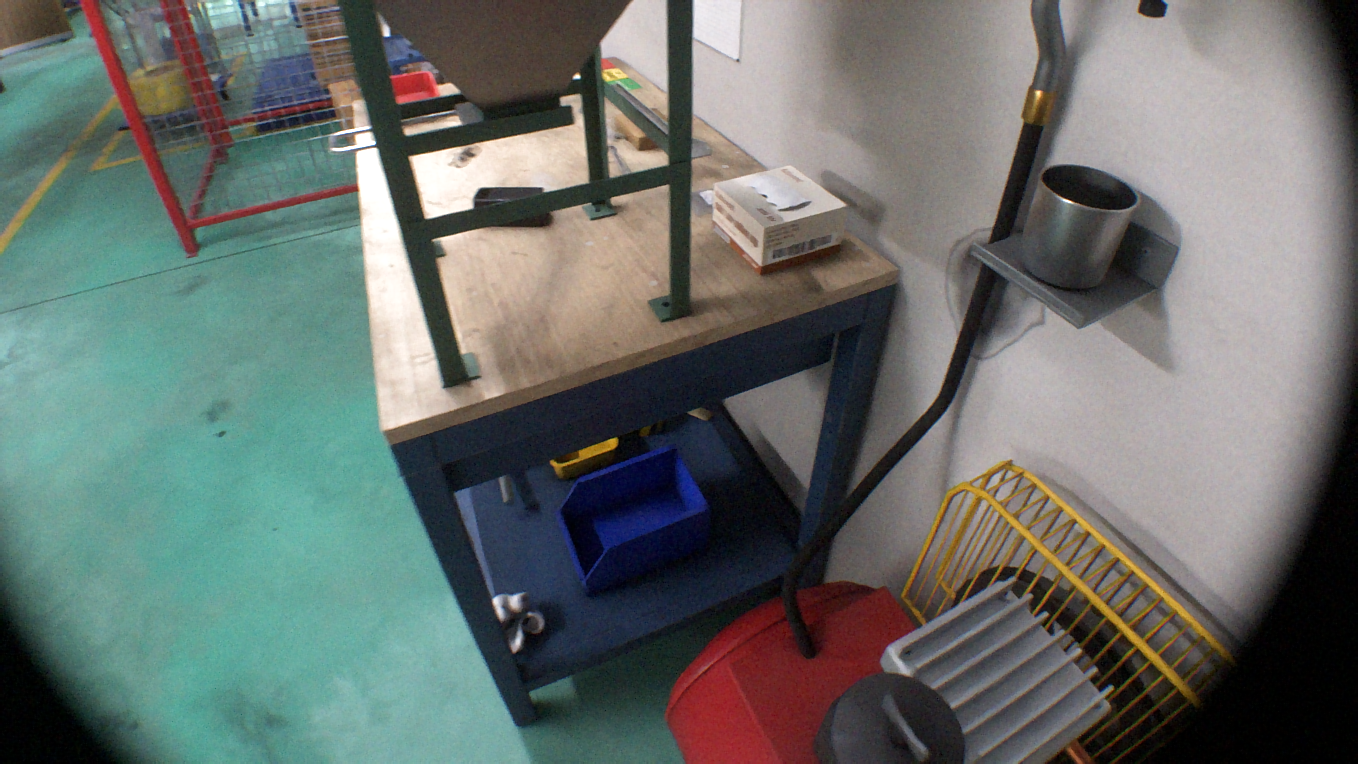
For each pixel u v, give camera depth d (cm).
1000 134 59.1
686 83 55.9
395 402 61.2
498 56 54.4
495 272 78.7
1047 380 60.2
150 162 211.7
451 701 106.3
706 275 76.4
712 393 81.3
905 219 74.5
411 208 52.0
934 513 81.5
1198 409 45.9
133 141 336.1
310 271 221.0
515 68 56.4
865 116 76.7
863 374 84.7
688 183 61.6
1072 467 59.1
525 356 65.9
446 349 60.5
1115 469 54.4
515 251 82.4
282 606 120.8
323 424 162.1
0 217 269.3
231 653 112.1
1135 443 52.0
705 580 108.8
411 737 101.0
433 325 58.6
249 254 231.9
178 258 231.7
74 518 135.9
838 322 76.5
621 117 112.0
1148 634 43.2
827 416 92.0
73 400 169.3
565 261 80.1
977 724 37.8
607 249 82.0
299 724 101.9
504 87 58.1
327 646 114.3
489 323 70.6
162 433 159.4
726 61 104.9
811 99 85.9
